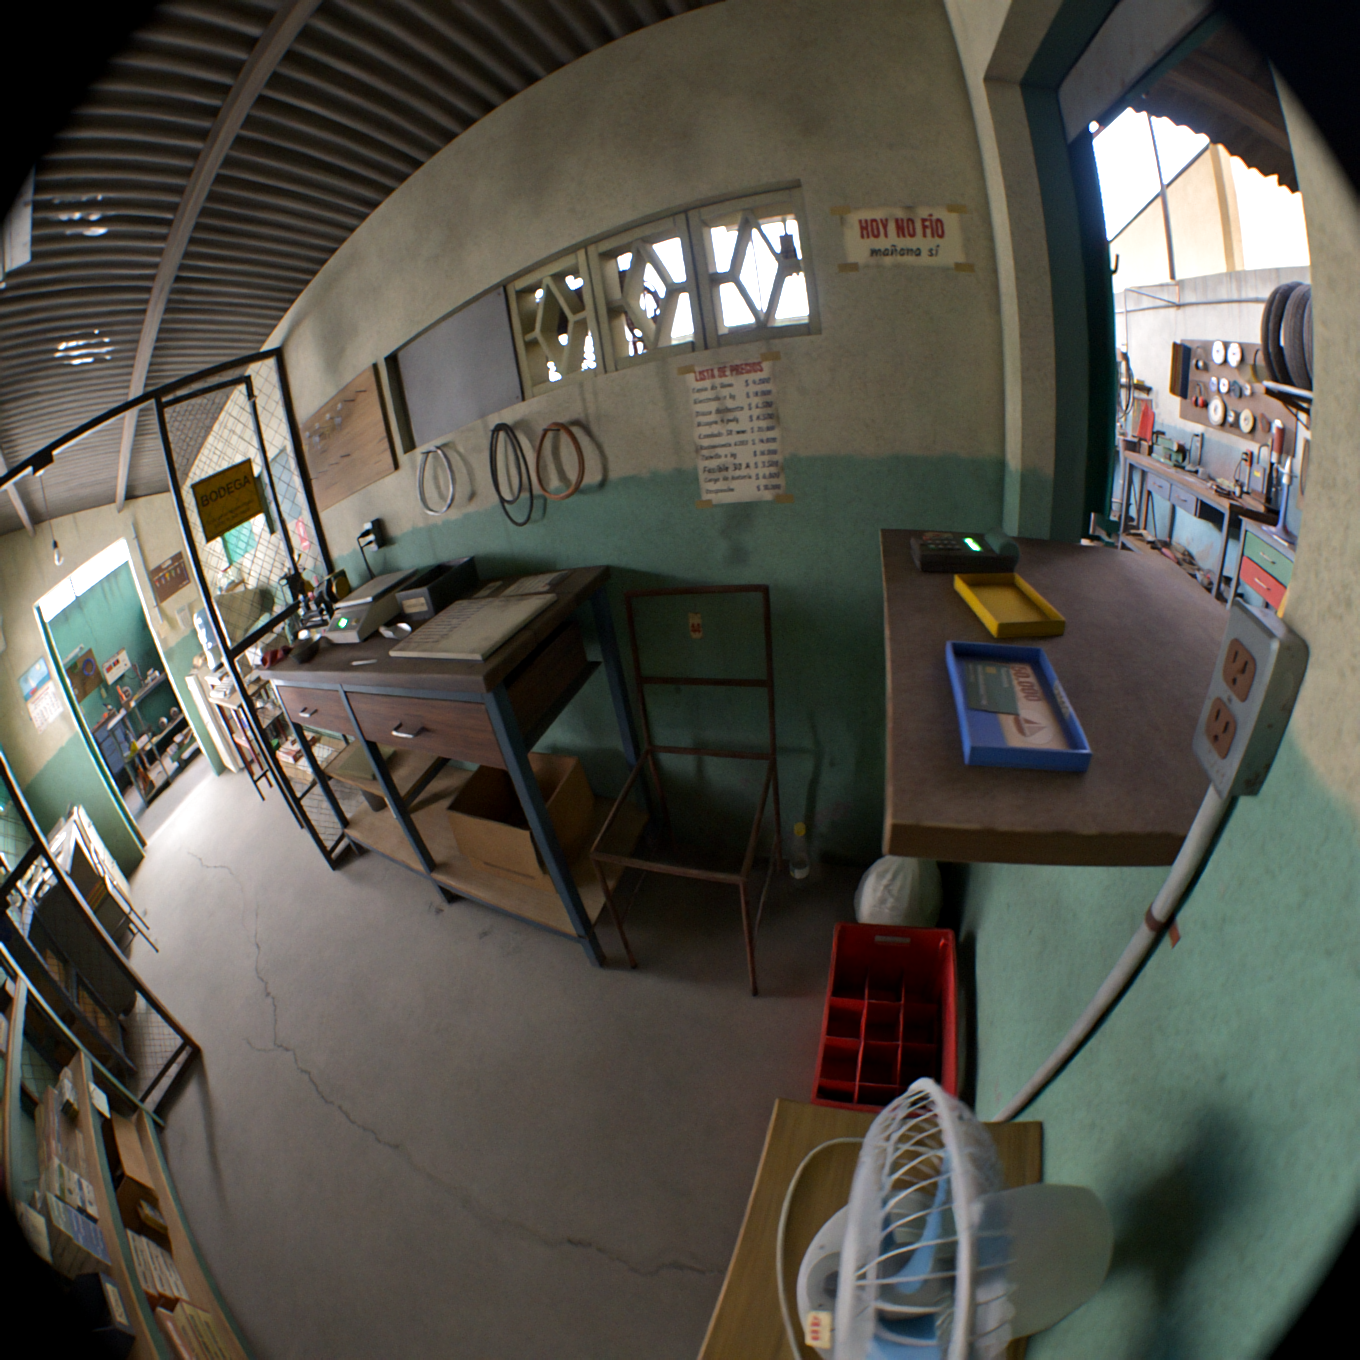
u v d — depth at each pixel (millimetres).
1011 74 315
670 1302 634
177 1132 706
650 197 783
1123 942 327
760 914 1234
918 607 592
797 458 993
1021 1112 462
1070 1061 374
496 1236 751
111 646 3067
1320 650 101
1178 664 383
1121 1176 201
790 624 1193
